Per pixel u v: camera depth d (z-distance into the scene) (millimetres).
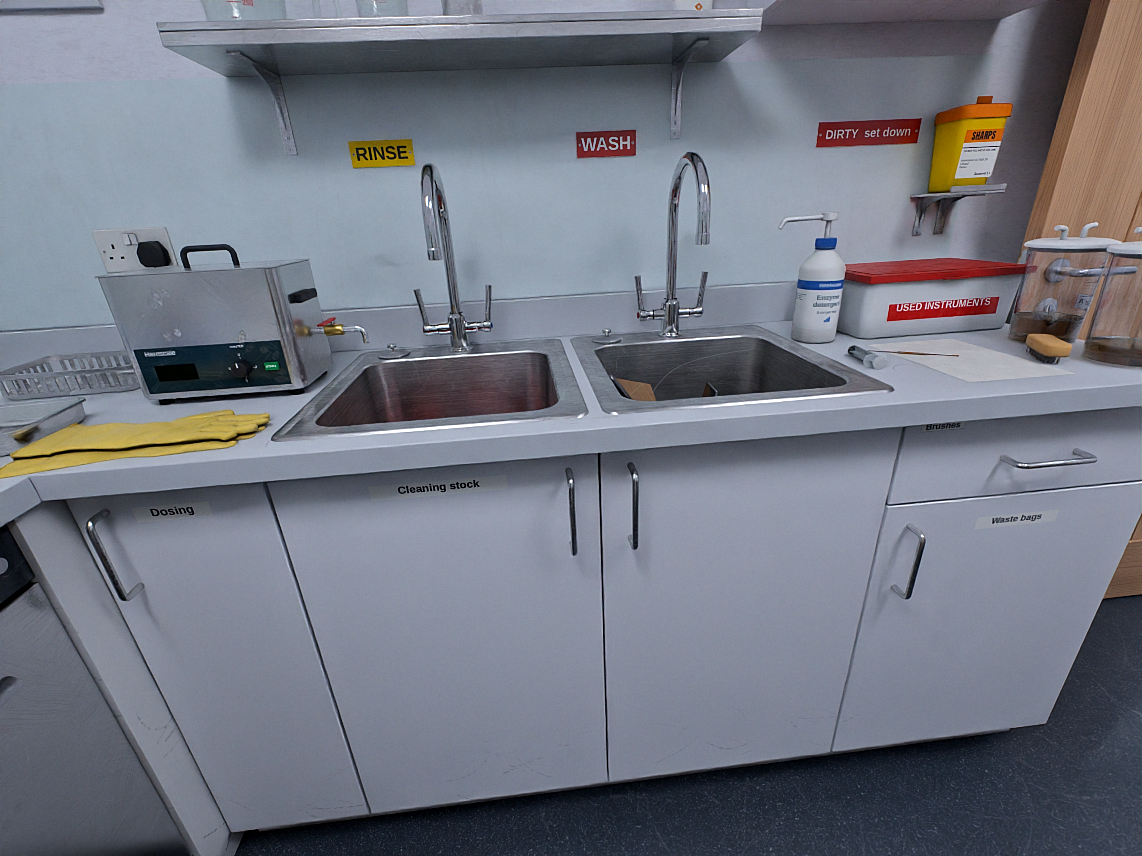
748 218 1201
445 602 839
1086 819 1045
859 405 734
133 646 811
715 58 1046
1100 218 1127
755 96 1105
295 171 1074
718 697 991
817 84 1108
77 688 718
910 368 879
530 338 1230
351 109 1042
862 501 844
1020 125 1184
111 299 807
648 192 1158
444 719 941
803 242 1235
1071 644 1034
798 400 764
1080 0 1098
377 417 1086
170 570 766
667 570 859
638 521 773
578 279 1216
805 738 1065
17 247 1078
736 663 960
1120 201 1117
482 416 758
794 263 1253
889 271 1048
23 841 629
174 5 955
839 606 930
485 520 787
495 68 1036
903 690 1037
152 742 833
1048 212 1104
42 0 924
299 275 904
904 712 1064
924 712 1071
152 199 1068
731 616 913
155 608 789
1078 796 1085
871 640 972
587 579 850
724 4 1038
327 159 1072
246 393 929
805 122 1135
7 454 709
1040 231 1122
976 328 1084
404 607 835
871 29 1081
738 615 914
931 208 1234
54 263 1096
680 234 1200
